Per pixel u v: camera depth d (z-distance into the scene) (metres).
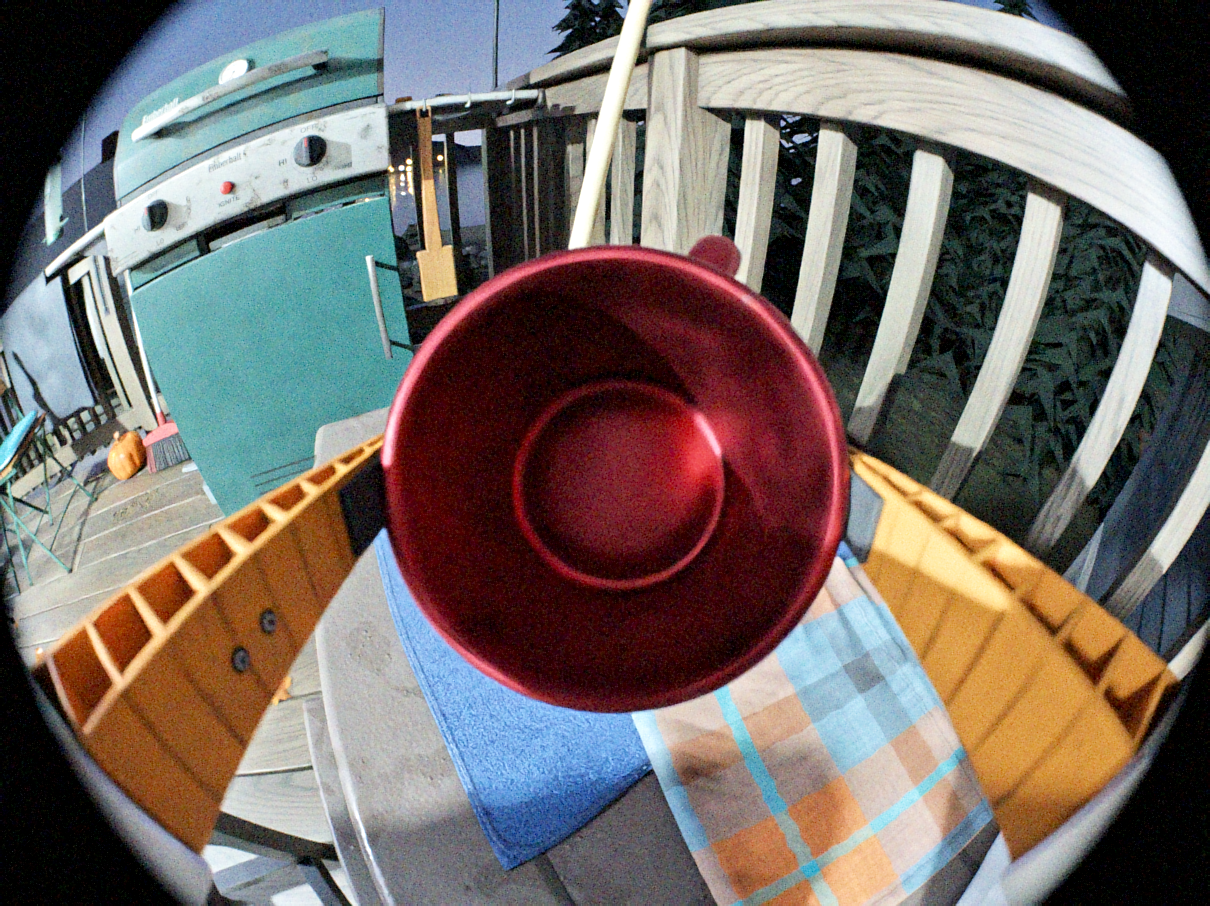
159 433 1.026
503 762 0.176
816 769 0.167
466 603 0.087
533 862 0.138
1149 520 0.788
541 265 0.083
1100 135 0.097
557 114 0.839
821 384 0.079
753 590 0.093
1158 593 0.457
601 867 0.138
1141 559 0.166
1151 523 0.754
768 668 0.213
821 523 0.079
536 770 0.175
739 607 0.092
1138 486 1.138
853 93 0.290
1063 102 0.112
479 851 0.139
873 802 0.146
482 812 0.155
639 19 0.411
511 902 0.120
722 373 0.115
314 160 0.493
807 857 0.130
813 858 0.129
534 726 0.193
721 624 0.091
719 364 0.112
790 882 0.121
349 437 0.367
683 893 0.126
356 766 0.163
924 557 0.057
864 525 0.074
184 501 0.981
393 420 0.082
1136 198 0.094
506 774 0.171
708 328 0.098
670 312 0.099
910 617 0.059
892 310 0.394
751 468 0.127
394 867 0.124
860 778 0.158
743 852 0.136
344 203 0.640
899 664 0.207
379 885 0.114
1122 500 1.349
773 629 0.076
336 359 0.762
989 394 0.315
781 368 0.086
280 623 0.050
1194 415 0.550
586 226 0.584
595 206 0.571
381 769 0.164
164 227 0.407
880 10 0.181
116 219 0.324
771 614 0.079
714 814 0.153
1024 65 0.117
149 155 0.329
